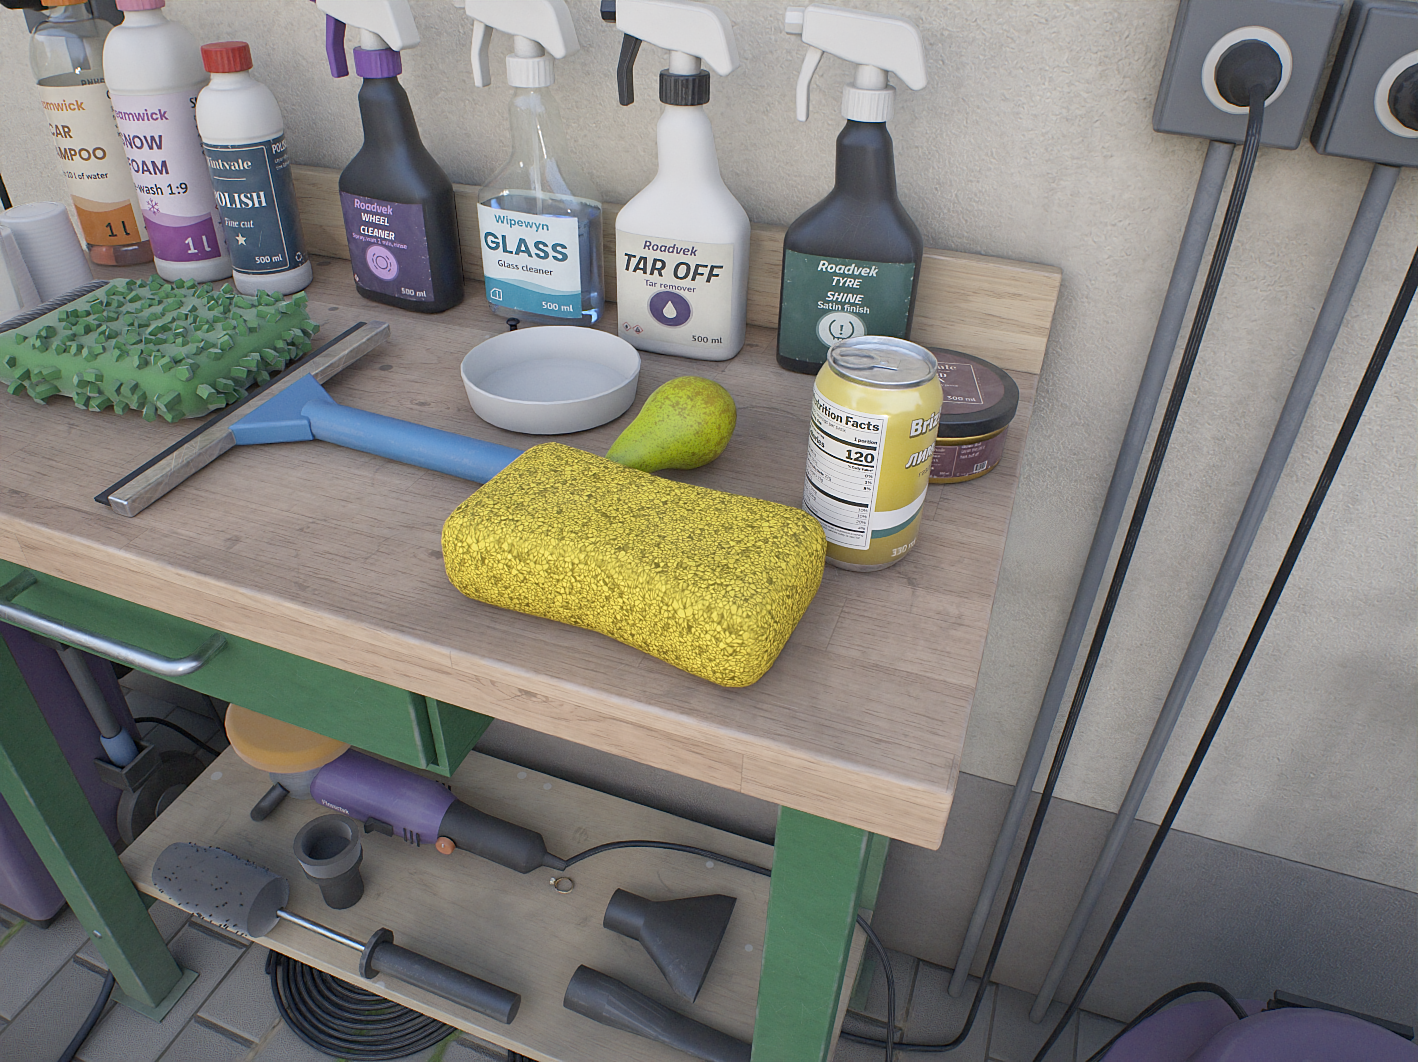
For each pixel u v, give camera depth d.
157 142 0.789
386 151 0.748
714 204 0.685
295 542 0.550
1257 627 0.661
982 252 0.737
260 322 0.703
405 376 0.720
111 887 1.041
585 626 0.483
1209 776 0.924
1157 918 1.049
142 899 1.103
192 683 0.688
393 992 0.986
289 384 0.663
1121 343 0.736
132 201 0.871
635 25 0.639
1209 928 1.031
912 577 0.536
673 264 0.709
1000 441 0.614
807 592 0.477
